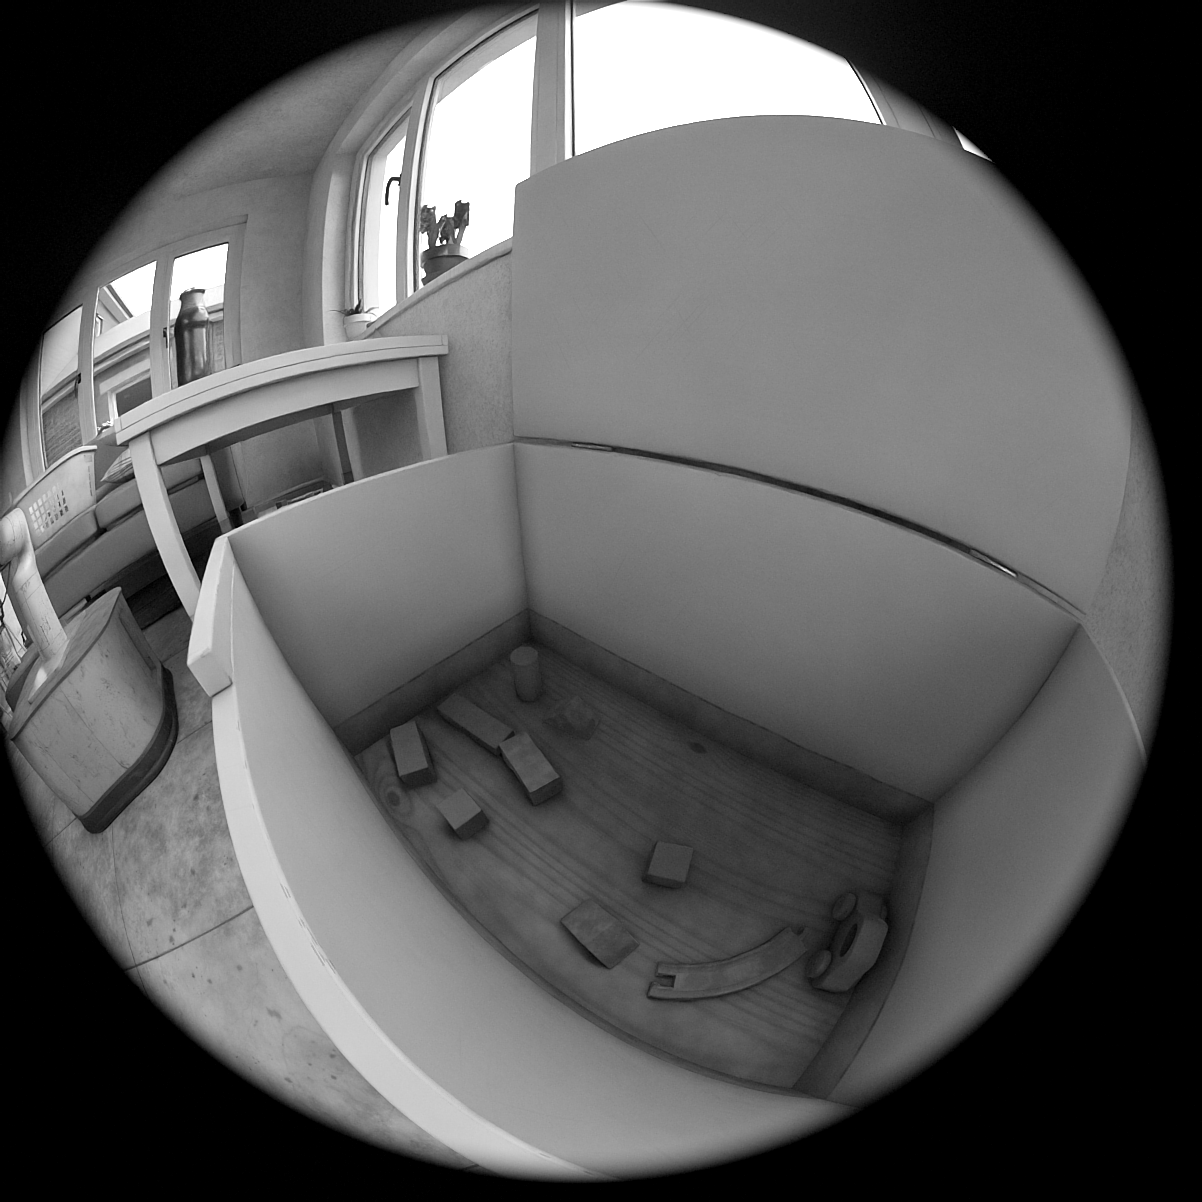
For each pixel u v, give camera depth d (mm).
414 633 435
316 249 836
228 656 114
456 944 126
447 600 462
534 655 484
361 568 348
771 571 299
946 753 210
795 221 146
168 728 357
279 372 330
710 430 299
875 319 155
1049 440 78
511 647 603
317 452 1687
